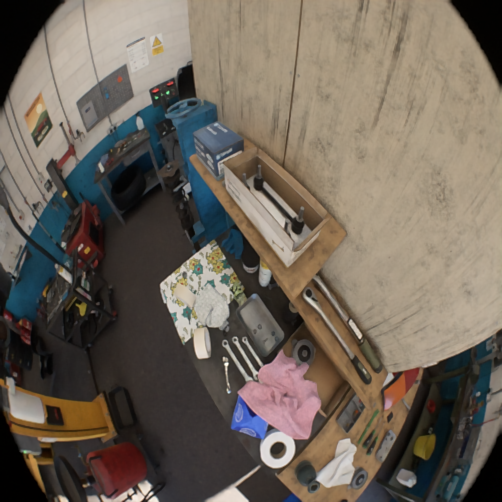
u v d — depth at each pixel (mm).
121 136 1747
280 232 323
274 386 646
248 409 567
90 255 1676
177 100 2090
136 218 2250
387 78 150
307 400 596
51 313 721
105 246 2021
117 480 393
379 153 248
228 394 665
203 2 289
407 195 229
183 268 918
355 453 526
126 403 1179
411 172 201
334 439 586
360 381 453
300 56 261
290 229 417
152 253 1990
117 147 1698
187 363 1480
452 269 166
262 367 668
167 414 1228
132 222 2217
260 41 303
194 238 1168
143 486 744
